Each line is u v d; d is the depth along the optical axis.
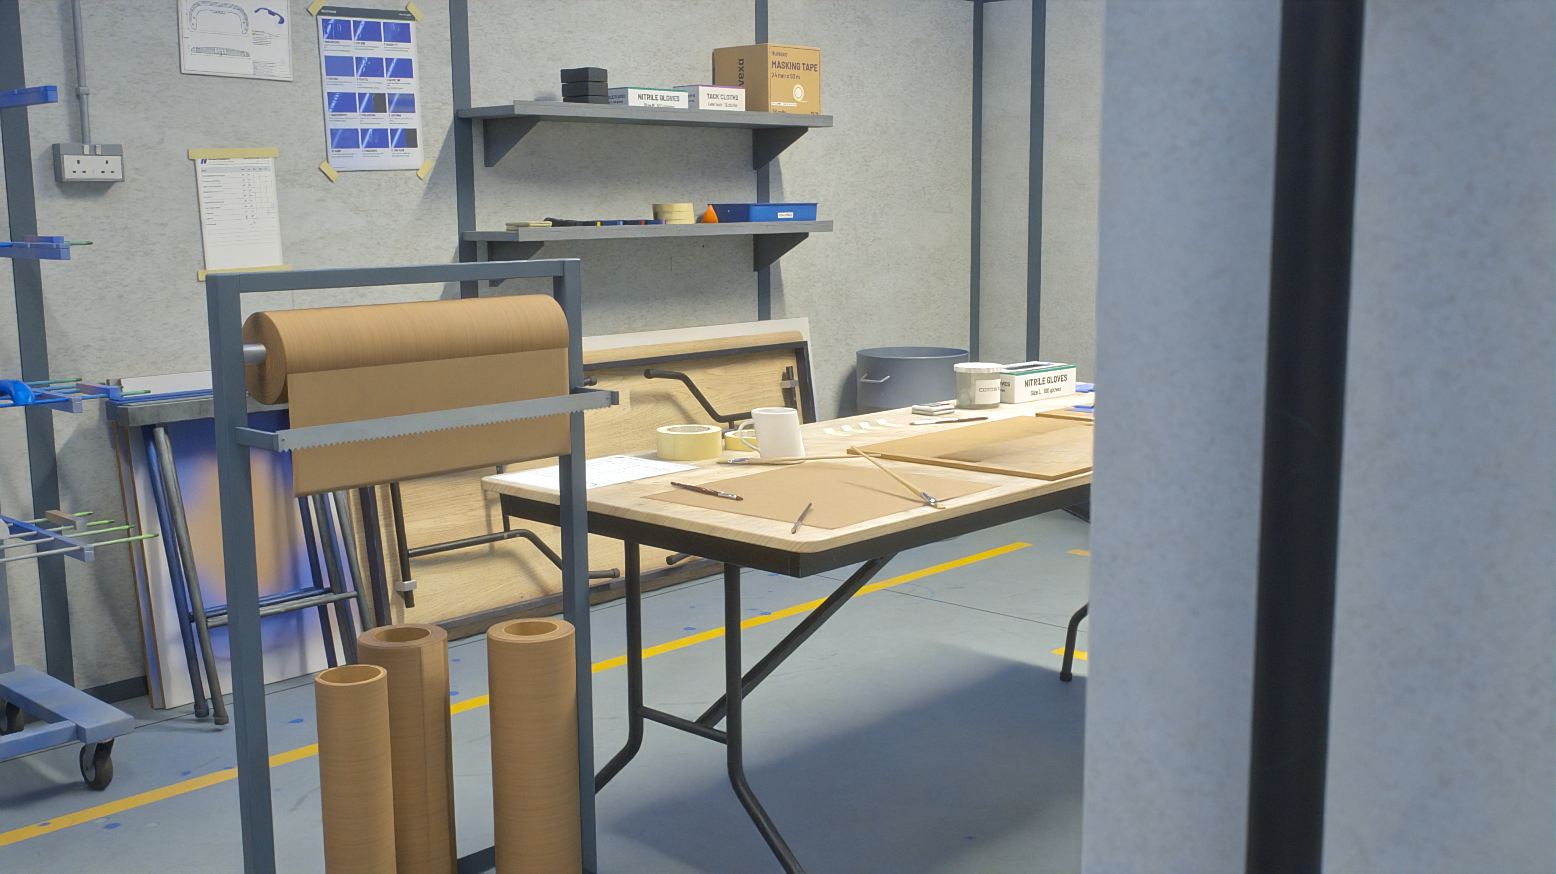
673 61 4.916
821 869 2.819
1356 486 0.470
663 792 3.193
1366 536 0.471
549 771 2.180
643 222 4.616
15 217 3.517
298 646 3.996
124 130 3.679
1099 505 0.517
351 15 4.076
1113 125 0.497
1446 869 0.471
